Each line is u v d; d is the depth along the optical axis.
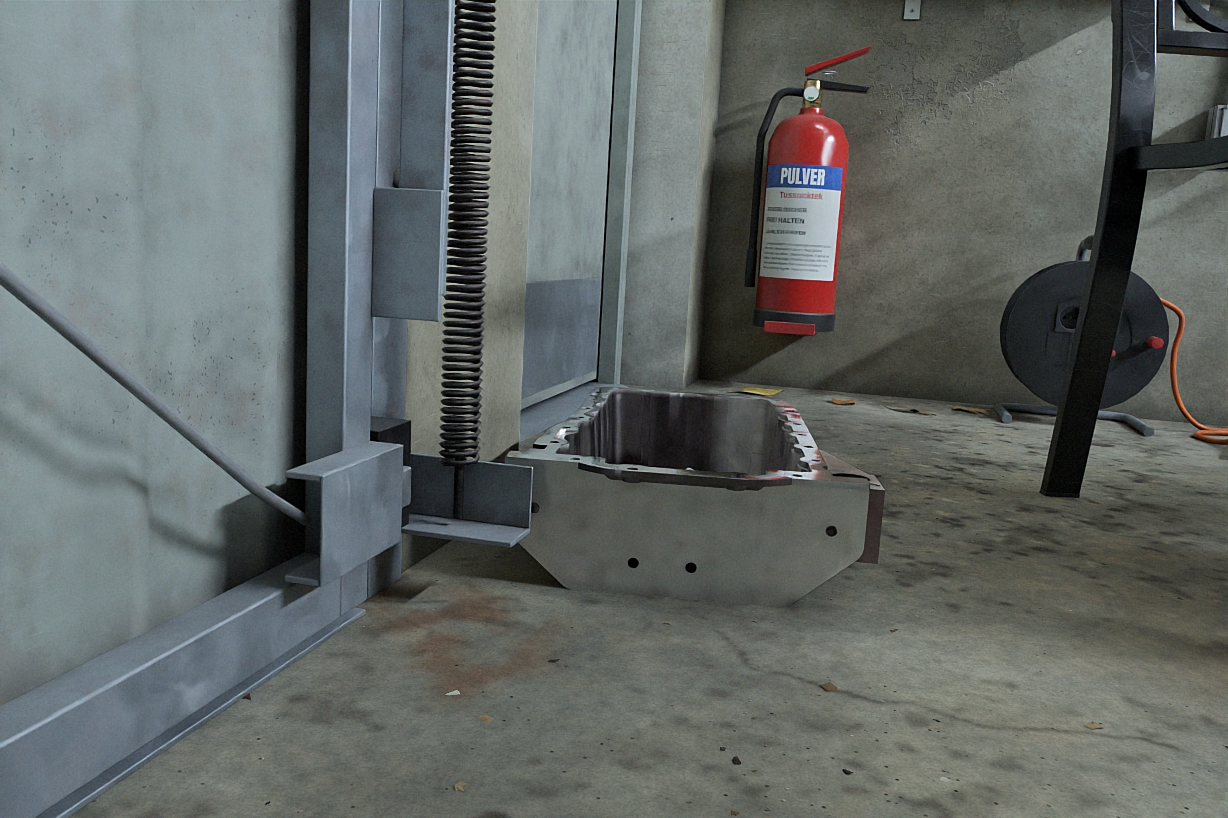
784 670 0.660
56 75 0.438
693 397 1.170
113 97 0.456
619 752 0.542
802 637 0.719
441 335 0.835
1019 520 1.084
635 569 0.783
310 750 0.525
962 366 1.957
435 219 0.628
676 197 1.869
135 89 0.467
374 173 0.635
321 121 0.604
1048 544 0.997
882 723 0.593
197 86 0.526
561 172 1.595
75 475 0.470
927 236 1.940
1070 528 1.063
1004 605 0.811
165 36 0.500
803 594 0.775
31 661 0.455
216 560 0.580
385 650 0.655
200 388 0.552
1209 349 1.847
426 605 0.738
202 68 0.529
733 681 0.639
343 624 0.685
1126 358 1.695
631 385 1.939
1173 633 0.770
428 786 0.498
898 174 1.937
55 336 0.451
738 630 0.725
